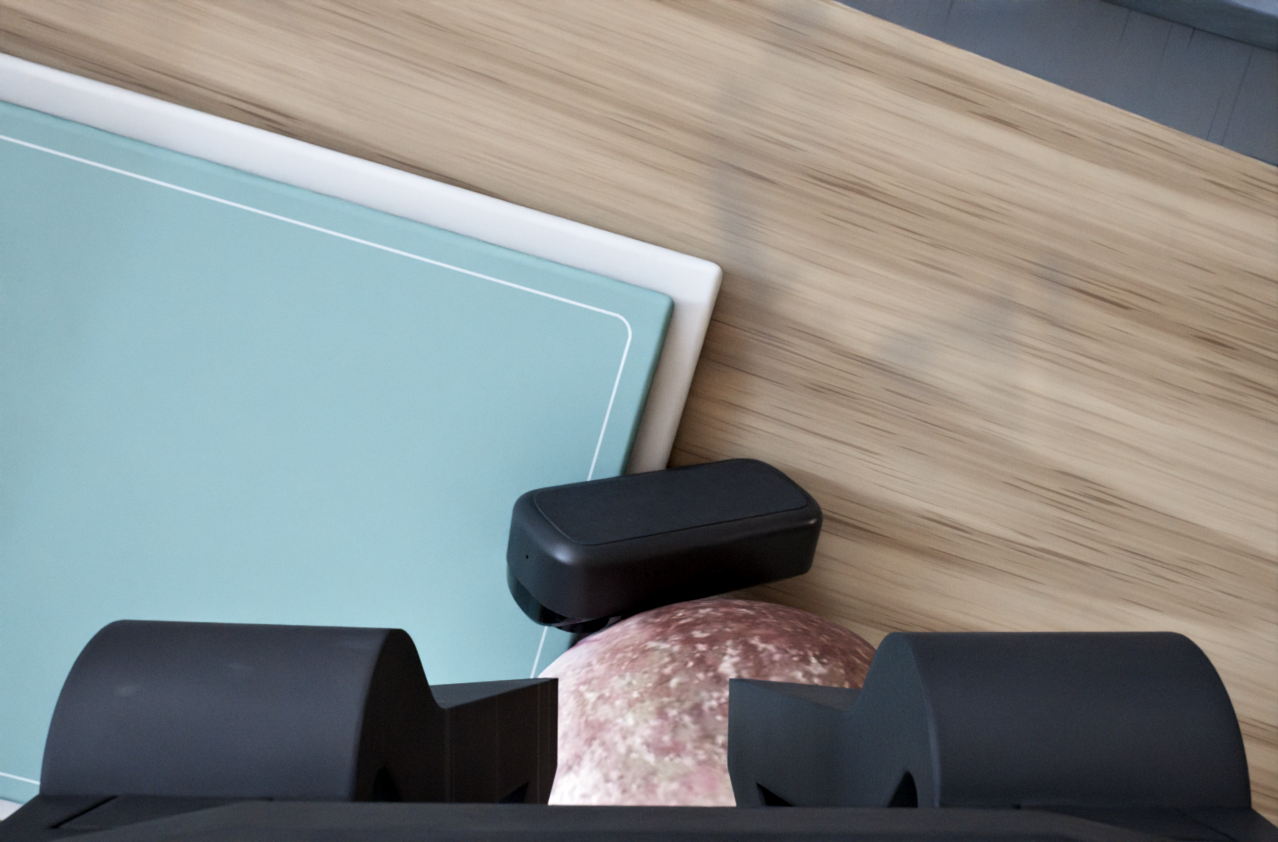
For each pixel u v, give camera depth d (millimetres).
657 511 264
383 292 272
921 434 296
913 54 282
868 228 288
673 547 256
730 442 295
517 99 281
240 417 276
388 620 285
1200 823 84
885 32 281
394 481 279
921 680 90
